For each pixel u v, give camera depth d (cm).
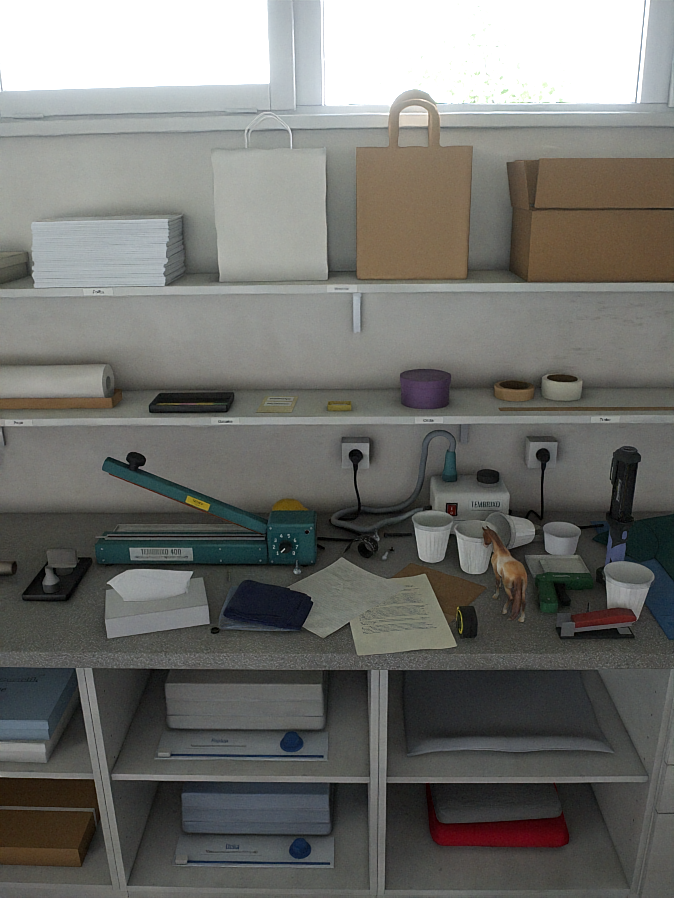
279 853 197.3
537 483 219.1
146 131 187.2
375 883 186.4
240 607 167.7
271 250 180.5
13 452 219.4
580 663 156.0
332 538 204.9
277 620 164.0
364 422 186.6
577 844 198.8
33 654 158.2
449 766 179.0
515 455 216.3
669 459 215.7
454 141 188.3
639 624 164.9
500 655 155.7
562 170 165.4
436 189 174.3
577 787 217.8
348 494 221.5
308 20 188.6
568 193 167.8
